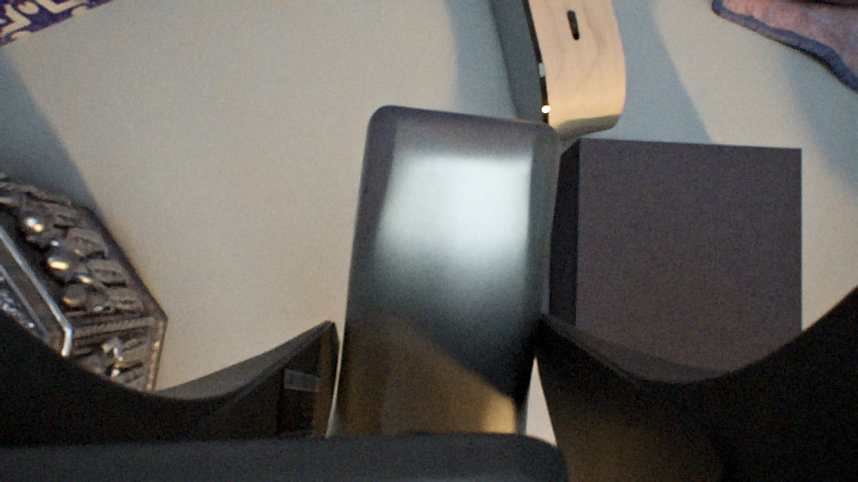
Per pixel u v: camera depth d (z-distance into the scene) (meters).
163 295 0.307
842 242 0.319
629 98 0.321
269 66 0.316
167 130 0.312
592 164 0.262
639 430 0.082
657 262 0.260
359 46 0.319
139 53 0.315
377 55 0.318
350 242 0.311
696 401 0.066
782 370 0.050
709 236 0.261
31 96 0.312
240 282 0.308
